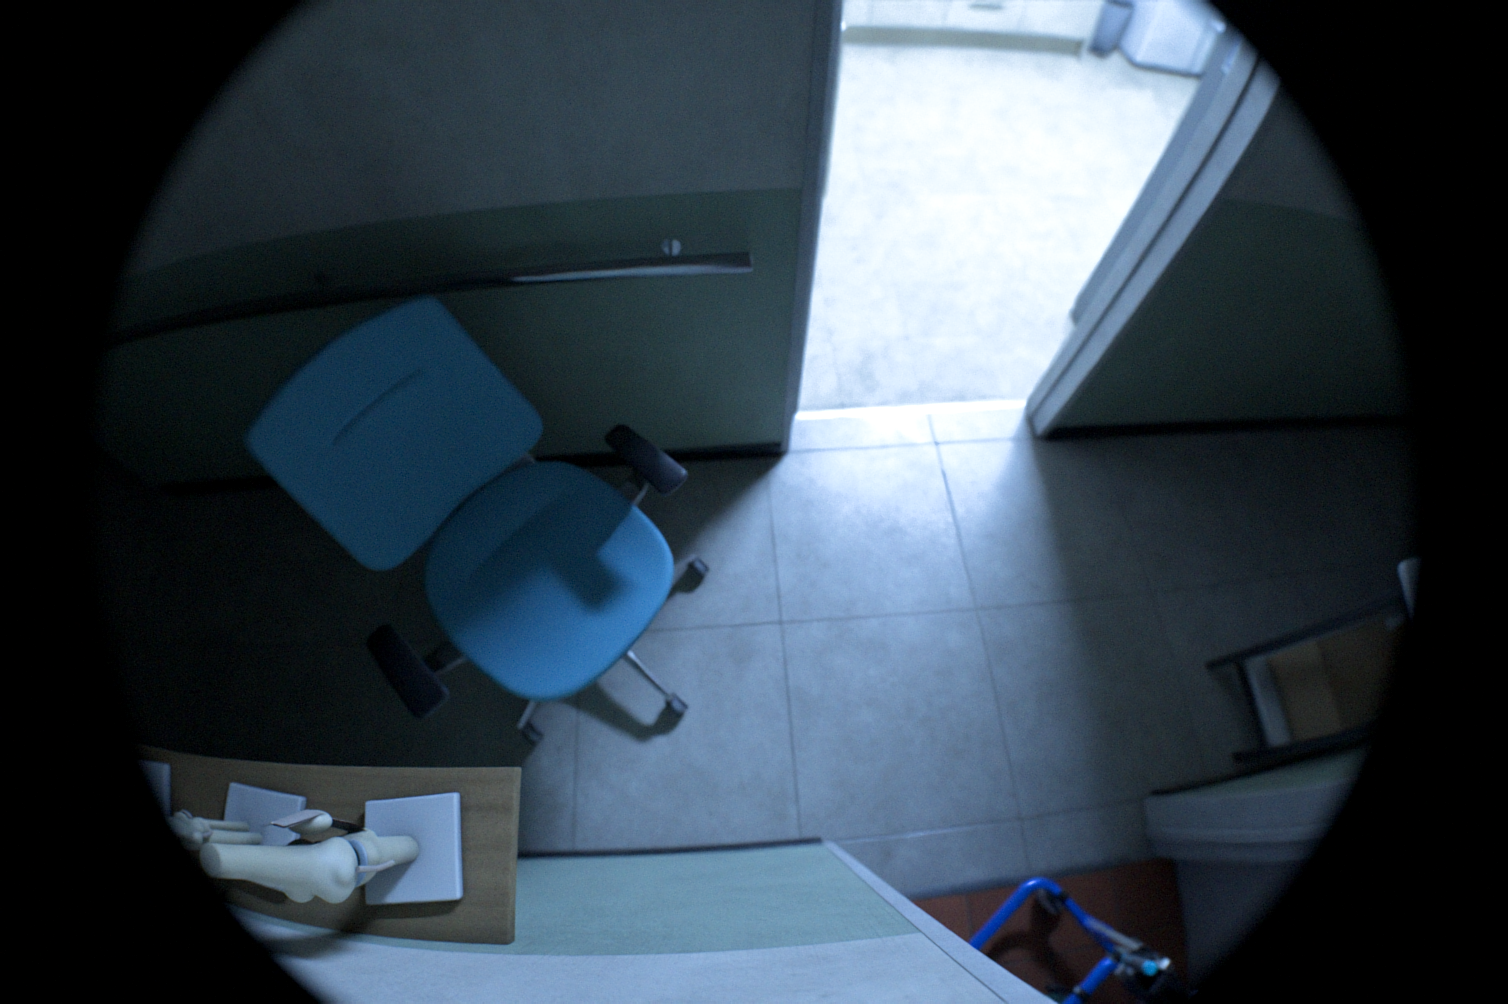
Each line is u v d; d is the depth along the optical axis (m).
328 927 0.580
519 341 1.431
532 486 1.322
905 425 2.064
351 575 1.807
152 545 1.848
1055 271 2.434
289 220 1.043
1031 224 2.578
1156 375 1.725
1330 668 1.304
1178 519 1.889
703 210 1.137
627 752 1.574
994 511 1.907
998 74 3.248
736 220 1.163
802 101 0.949
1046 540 1.859
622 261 1.152
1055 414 1.904
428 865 0.609
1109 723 1.593
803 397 2.122
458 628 1.179
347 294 1.136
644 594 1.250
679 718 1.616
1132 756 1.548
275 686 1.637
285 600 1.765
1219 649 1.682
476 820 0.646
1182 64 3.318
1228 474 1.970
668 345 1.485
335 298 1.137
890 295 2.356
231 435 1.666
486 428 1.143
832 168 2.755
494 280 1.146
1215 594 1.765
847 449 2.020
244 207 0.996
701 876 1.044
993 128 2.952
